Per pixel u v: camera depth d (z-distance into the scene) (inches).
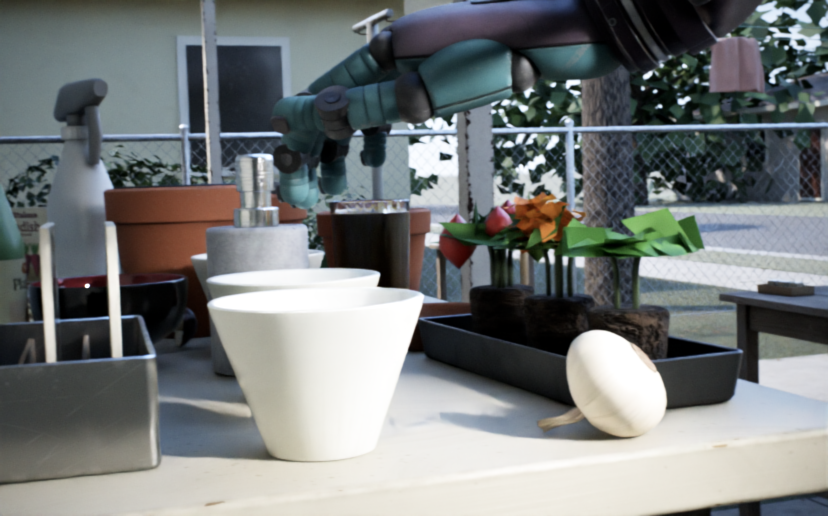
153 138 224.85
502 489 20.61
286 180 20.71
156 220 38.22
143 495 19.52
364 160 22.72
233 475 20.67
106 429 20.90
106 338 27.56
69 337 27.32
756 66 250.37
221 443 23.25
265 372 20.88
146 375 21.05
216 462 21.68
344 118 19.24
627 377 21.78
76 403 20.73
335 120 19.23
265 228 30.65
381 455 21.82
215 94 221.60
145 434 21.10
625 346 22.35
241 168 31.39
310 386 20.76
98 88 45.36
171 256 38.67
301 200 20.93
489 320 31.79
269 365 20.76
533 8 18.90
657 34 18.45
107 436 20.91
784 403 25.44
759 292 112.09
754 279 373.62
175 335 37.45
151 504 18.95
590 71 19.11
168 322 32.39
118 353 22.03
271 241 30.66
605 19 18.45
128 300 31.22
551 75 19.13
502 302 31.58
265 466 21.25
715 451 22.06
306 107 19.36
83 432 20.79
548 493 20.92
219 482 20.21
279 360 20.63
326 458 21.42
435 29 19.19
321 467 21.05
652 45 18.65
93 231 45.75
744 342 111.74
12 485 20.46
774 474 22.54
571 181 255.19
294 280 29.62
